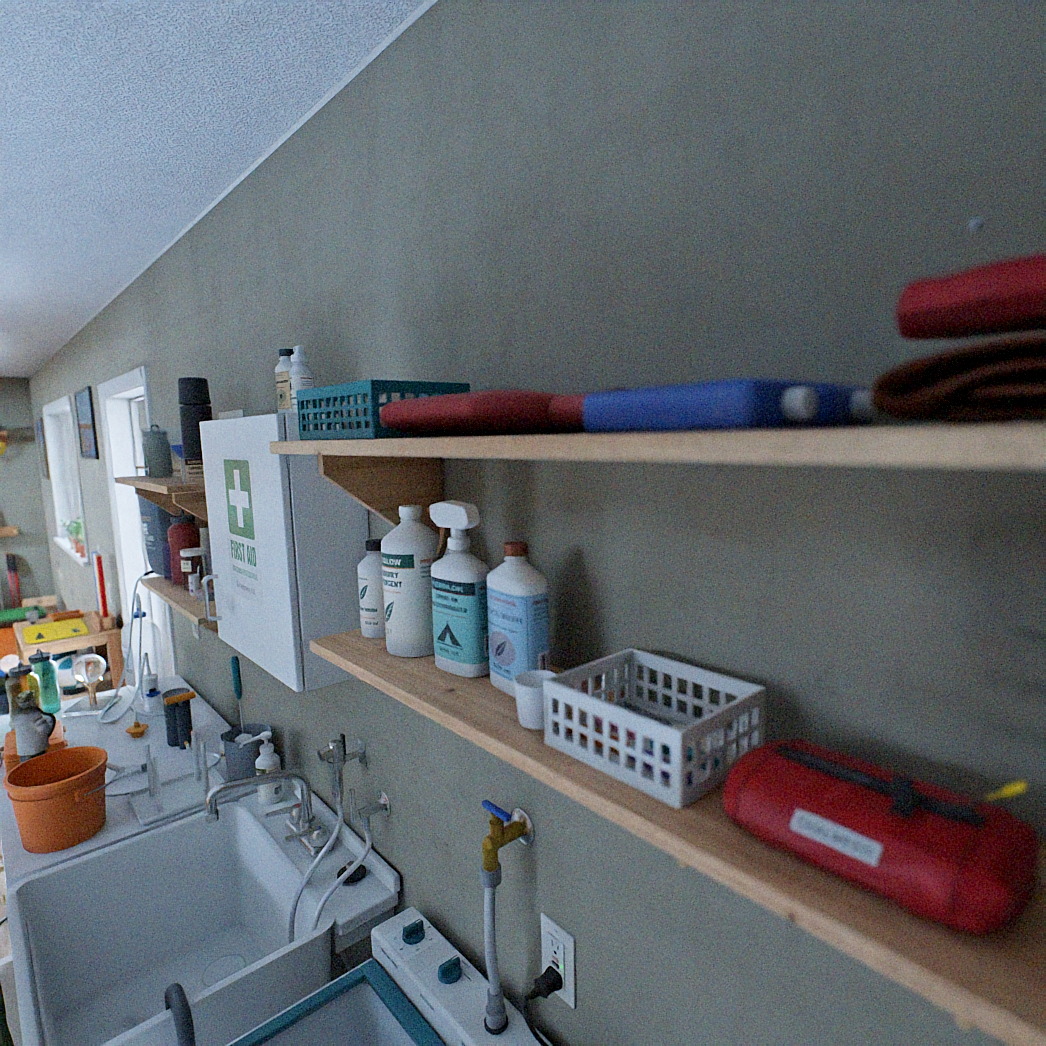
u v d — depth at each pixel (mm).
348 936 1303
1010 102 472
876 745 592
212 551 1531
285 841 1408
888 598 571
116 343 2911
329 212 1272
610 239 759
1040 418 478
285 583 1198
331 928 1291
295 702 1696
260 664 1354
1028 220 471
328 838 1480
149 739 2043
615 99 733
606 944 893
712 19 637
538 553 914
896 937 412
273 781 1434
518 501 934
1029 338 325
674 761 554
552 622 907
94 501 3861
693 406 445
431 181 1010
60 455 5306
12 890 1364
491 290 930
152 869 1549
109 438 3283
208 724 2140
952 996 376
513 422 648
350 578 1266
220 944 1618
